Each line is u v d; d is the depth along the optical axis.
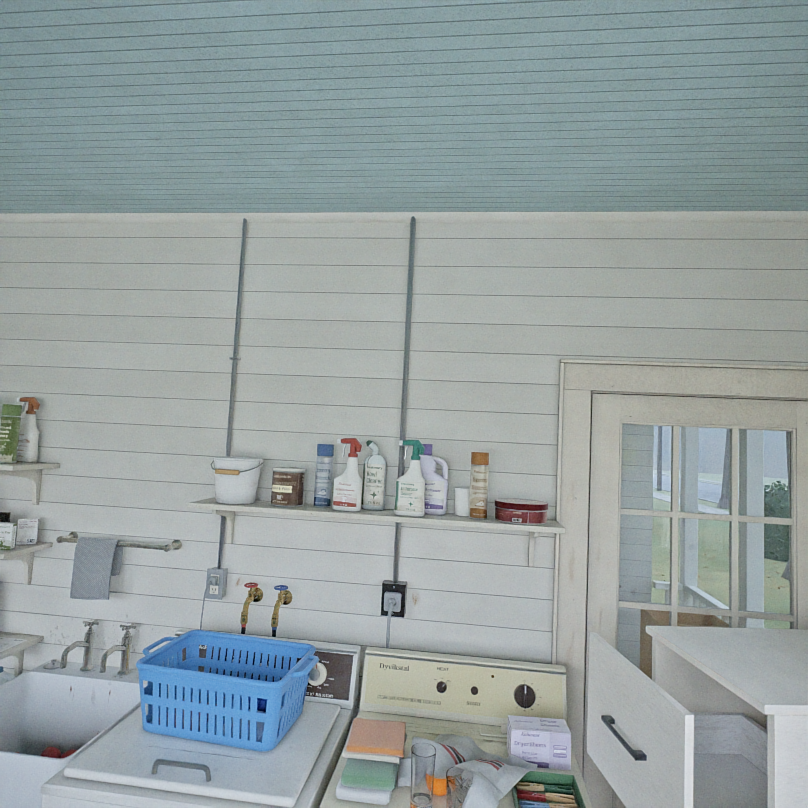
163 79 1.400
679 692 1.481
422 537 2.061
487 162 1.733
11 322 2.348
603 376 2.010
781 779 1.049
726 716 1.467
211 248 2.262
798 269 1.976
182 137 1.674
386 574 2.066
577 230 2.084
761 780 1.350
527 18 1.141
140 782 1.355
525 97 1.400
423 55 1.266
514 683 1.790
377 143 1.653
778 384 1.935
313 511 1.918
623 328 2.034
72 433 2.271
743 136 1.523
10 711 1.997
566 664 1.945
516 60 1.267
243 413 2.187
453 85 1.367
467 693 1.793
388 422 2.113
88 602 2.202
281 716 1.532
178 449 2.208
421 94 1.409
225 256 2.252
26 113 1.585
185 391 2.225
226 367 2.212
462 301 2.116
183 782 1.351
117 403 2.257
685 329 2.007
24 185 2.071
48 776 1.545
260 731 1.533
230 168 1.856
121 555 2.159
